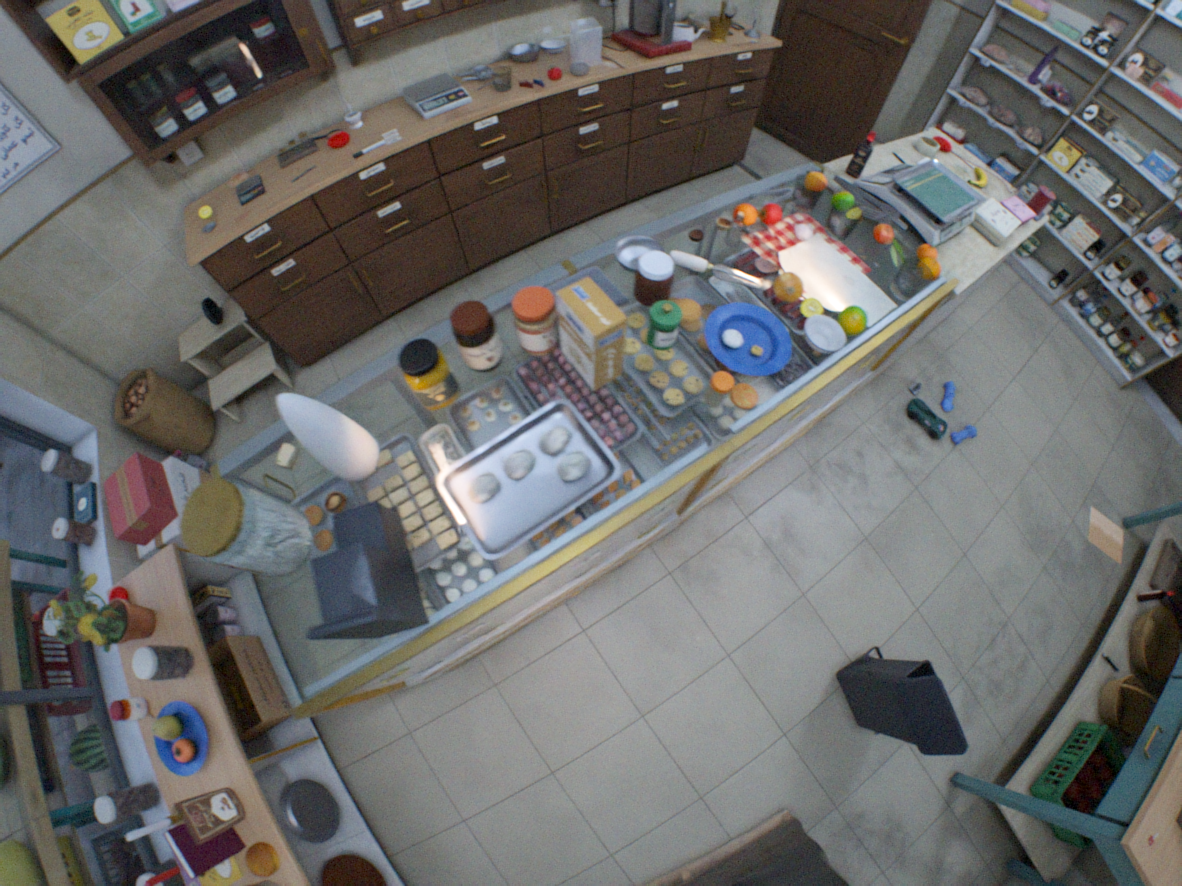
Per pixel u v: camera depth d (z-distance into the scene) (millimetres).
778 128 2706
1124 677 1122
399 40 1373
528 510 821
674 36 1681
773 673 1548
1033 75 1550
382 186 1528
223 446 1965
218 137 1273
